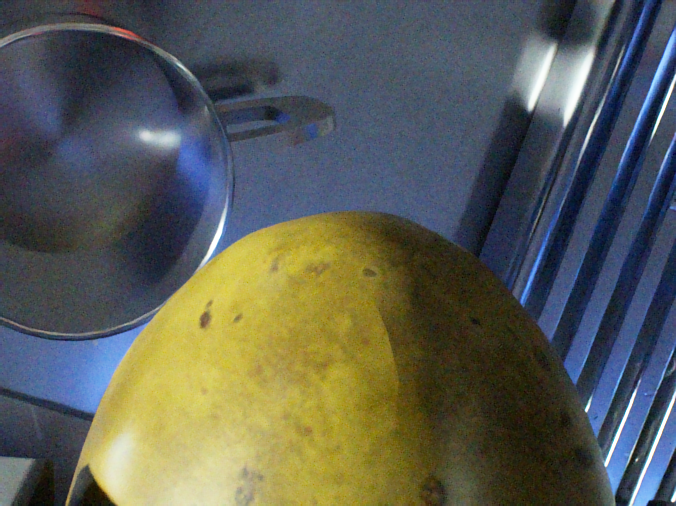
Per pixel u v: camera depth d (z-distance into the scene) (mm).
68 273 527
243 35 545
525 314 225
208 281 220
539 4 558
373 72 554
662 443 570
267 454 201
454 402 205
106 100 538
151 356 217
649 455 571
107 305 495
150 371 215
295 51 548
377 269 213
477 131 564
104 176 542
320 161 557
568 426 219
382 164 561
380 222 222
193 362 211
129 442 212
